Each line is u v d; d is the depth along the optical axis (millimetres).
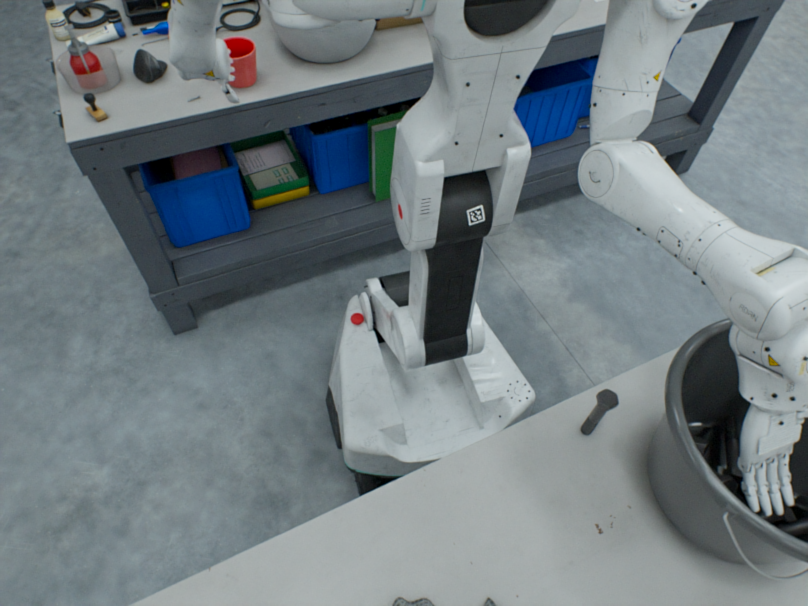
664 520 888
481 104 810
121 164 1492
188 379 1990
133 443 1846
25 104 2894
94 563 1631
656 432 883
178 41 1023
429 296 1183
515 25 720
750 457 760
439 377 1682
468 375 1611
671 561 852
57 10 1606
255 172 2139
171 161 1925
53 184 2553
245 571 827
